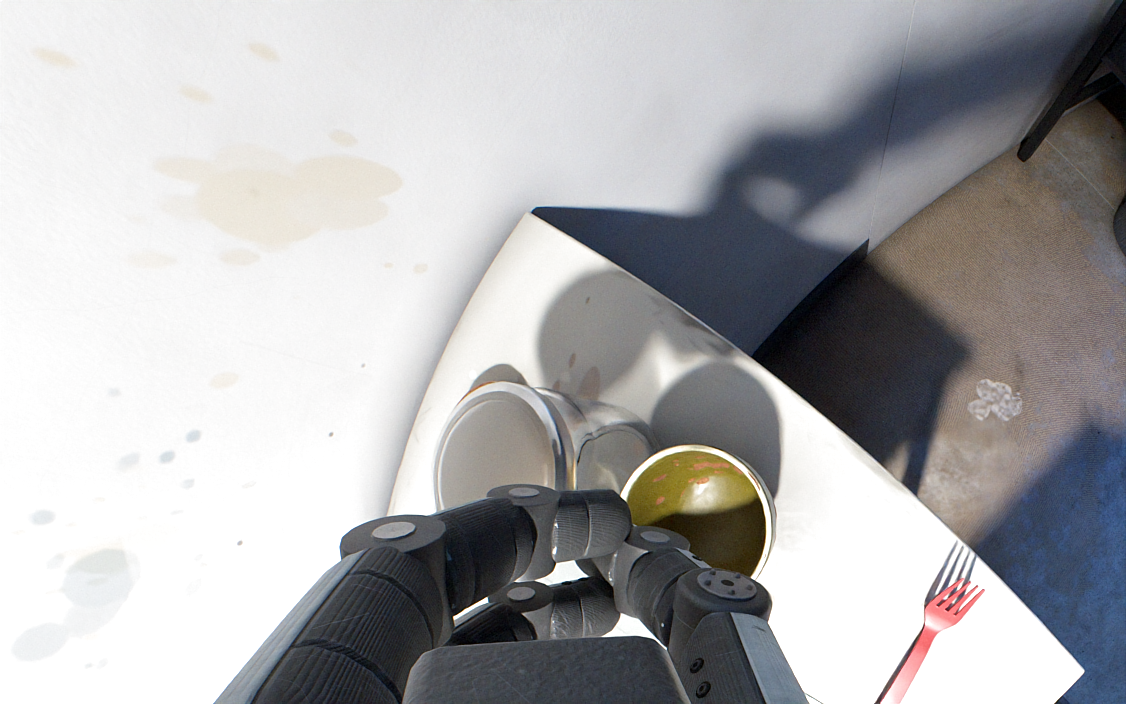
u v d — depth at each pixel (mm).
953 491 1083
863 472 264
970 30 182
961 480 1073
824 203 437
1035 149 590
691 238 311
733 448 244
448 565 55
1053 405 1004
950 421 999
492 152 77
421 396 168
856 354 892
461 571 58
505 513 70
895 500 275
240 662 93
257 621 101
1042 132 515
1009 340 912
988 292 846
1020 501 1117
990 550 1170
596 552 104
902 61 203
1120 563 1240
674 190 224
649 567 109
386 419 148
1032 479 1093
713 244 352
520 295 158
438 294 123
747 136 214
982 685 348
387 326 104
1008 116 447
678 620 100
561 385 199
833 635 311
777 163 283
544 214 145
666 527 236
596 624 115
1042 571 1218
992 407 992
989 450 1044
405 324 115
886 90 244
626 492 181
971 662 337
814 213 448
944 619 312
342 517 150
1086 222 746
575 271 163
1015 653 340
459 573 58
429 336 140
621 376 207
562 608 103
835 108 238
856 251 698
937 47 196
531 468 123
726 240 364
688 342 207
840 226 546
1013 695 357
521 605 90
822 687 329
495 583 71
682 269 352
